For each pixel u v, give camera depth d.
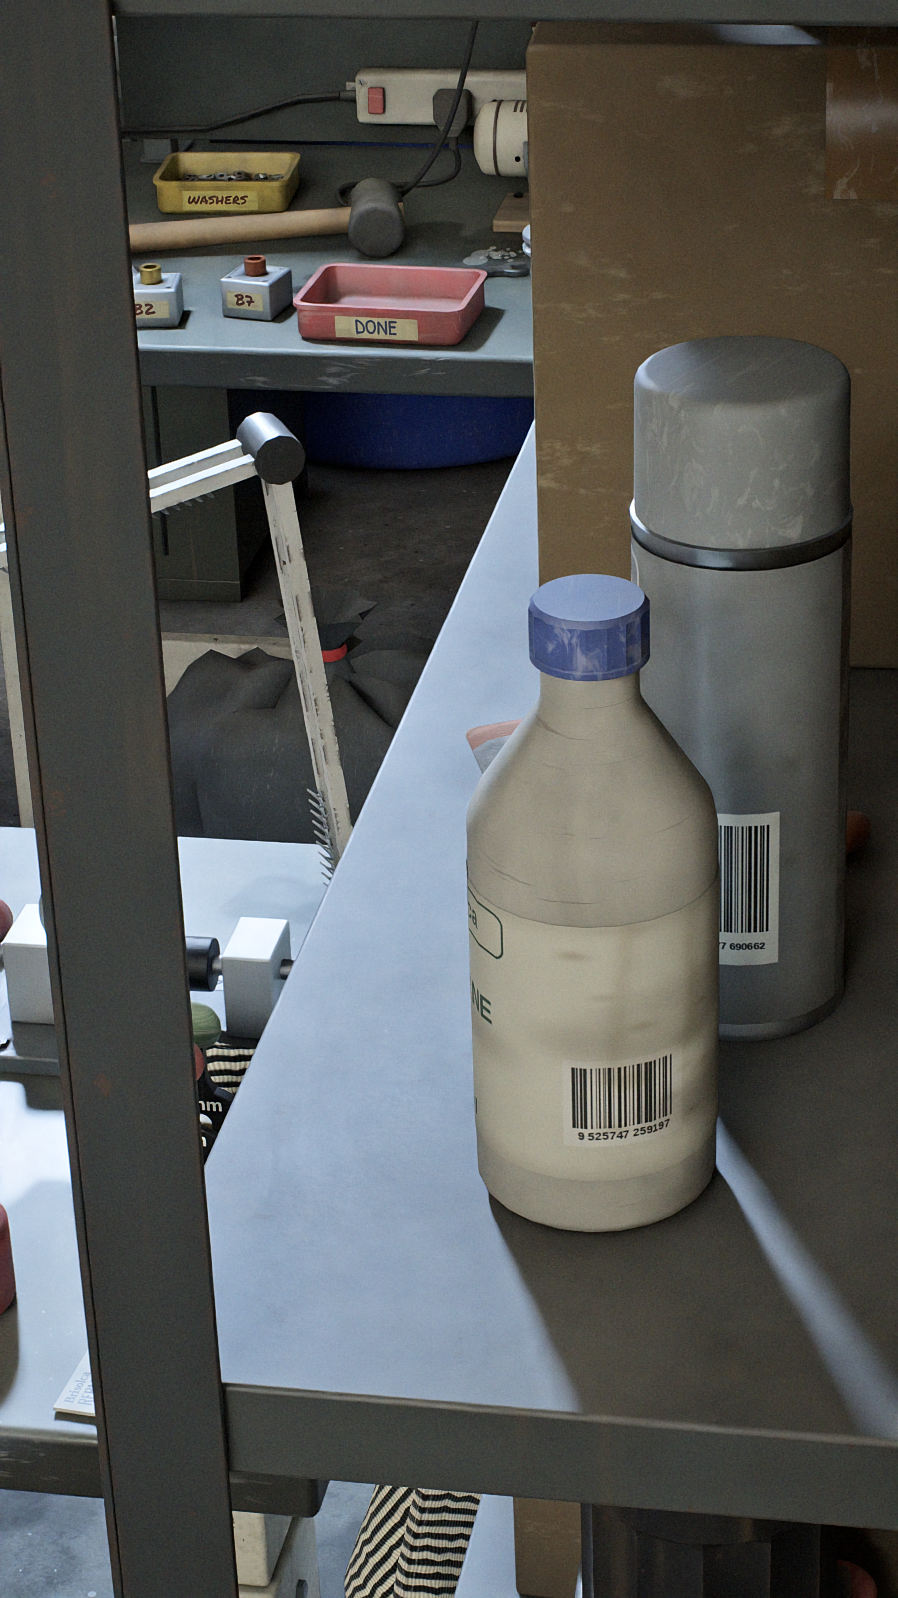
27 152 0.768
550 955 0.938
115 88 0.758
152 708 0.828
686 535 1.001
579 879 0.925
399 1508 2.017
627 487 1.284
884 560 1.284
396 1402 0.918
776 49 1.201
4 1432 1.691
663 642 1.022
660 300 1.249
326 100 3.482
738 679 1.015
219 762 3.317
